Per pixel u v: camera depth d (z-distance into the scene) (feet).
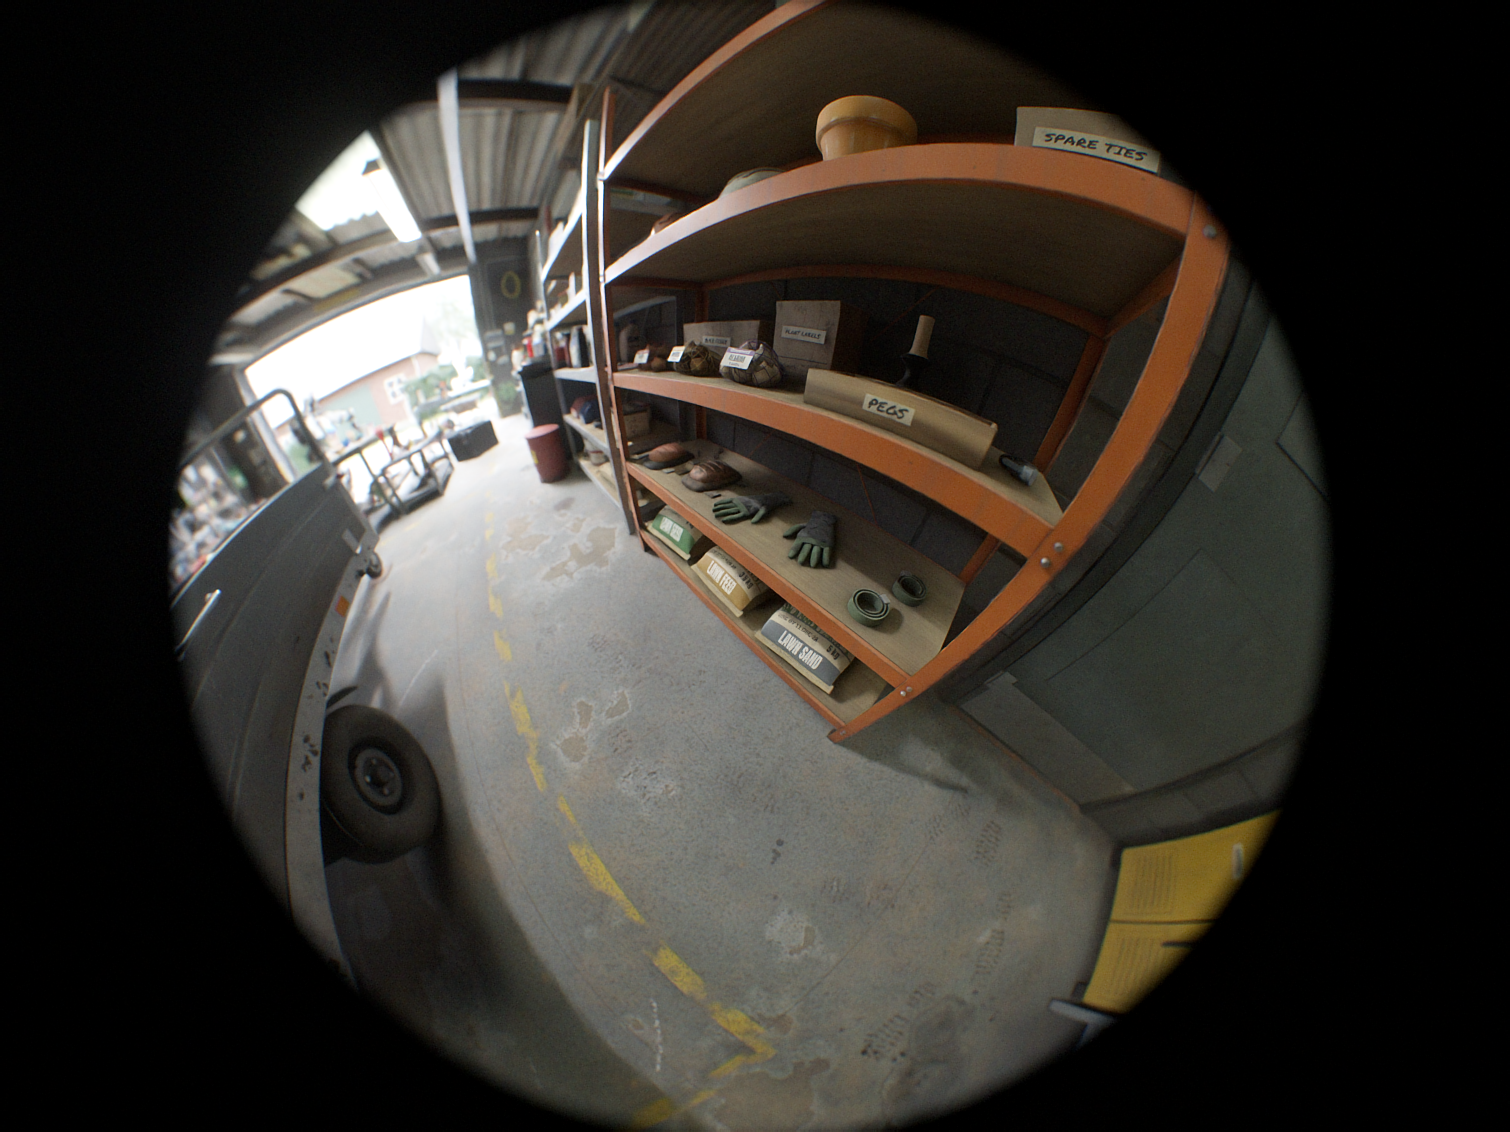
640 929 1.035
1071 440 1.013
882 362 1.746
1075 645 1.384
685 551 3.357
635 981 0.663
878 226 0.723
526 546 4.121
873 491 2.423
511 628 2.944
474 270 5.709
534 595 3.390
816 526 2.262
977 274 0.826
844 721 2.188
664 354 2.085
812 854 1.643
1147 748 0.779
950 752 2.270
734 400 1.388
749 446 3.359
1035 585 0.688
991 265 0.668
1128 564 0.920
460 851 1.013
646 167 0.889
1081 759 1.395
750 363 1.402
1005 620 0.821
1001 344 1.065
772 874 1.513
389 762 0.976
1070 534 0.541
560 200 3.081
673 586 3.783
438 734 1.728
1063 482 1.163
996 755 2.160
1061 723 1.580
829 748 2.384
